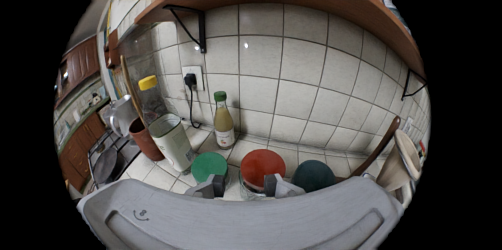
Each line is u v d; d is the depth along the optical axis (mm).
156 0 97
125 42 346
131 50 368
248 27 224
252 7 190
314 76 239
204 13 222
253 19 209
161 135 186
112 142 373
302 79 255
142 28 280
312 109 290
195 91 386
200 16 226
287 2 151
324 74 226
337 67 202
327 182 169
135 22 129
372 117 212
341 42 164
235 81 319
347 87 215
